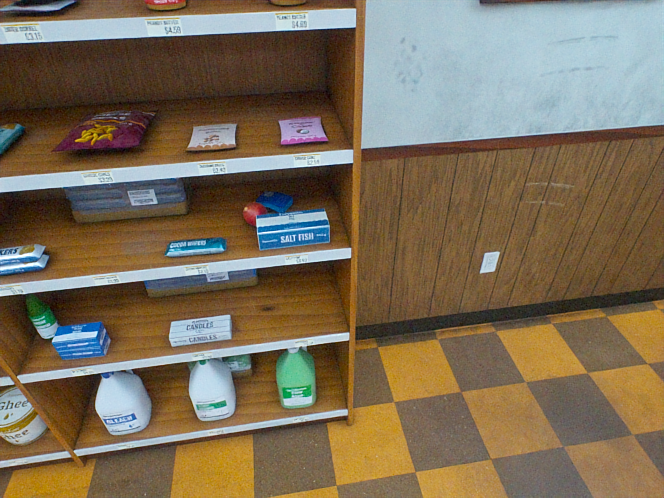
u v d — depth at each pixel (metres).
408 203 1.724
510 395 1.942
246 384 1.858
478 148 1.617
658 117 1.662
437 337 2.201
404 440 1.786
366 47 1.339
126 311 1.558
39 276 1.164
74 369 1.370
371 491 1.634
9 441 1.634
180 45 1.245
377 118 1.486
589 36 1.427
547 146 1.663
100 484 1.662
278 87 1.360
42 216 1.384
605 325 2.252
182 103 1.304
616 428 1.818
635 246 2.090
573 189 1.813
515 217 1.857
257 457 1.737
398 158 1.590
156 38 1.225
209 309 1.563
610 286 2.248
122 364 1.390
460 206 1.774
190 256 1.223
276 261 1.230
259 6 0.890
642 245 2.093
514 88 1.497
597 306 2.332
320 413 1.752
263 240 1.221
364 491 1.635
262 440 1.791
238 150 1.059
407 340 2.187
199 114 1.237
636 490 1.629
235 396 1.786
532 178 1.745
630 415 1.863
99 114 1.133
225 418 1.737
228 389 1.661
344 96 1.095
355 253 1.258
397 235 1.815
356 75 0.948
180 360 1.421
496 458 1.726
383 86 1.421
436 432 1.812
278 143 1.087
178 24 0.835
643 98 1.601
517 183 1.748
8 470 1.698
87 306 1.579
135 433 1.692
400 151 1.574
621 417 1.856
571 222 1.927
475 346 2.155
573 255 2.060
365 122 1.488
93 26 0.816
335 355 1.971
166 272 1.193
